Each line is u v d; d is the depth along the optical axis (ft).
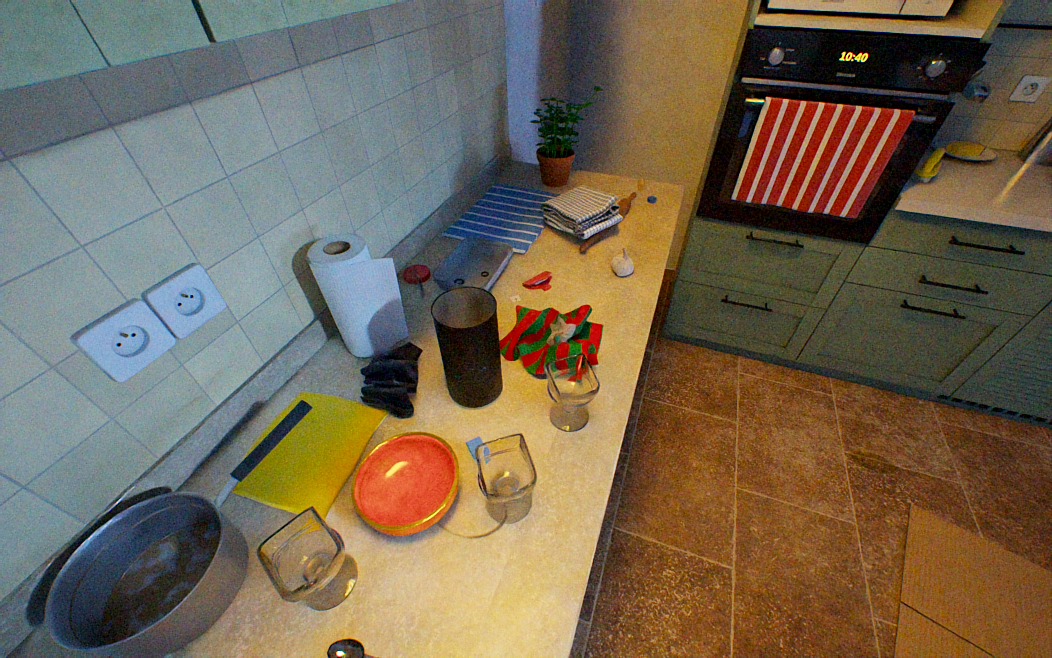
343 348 2.876
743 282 5.883
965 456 5.657
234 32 0.912
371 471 2.133
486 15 3.907
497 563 1.912
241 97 2.024
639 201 4.427
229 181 2.064
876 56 3.915
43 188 1.471
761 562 4.704
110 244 1.683
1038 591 4.490
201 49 1.821
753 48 4.174
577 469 2.243
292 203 2.428
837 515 5.083
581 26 6.199
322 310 2.843
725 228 5.482
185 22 0.825
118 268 1.726
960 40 3.713
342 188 2.756
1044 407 5.604
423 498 2.097
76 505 1.783
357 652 1.667
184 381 2.086
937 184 4.751
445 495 2.089
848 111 4.077
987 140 5.492
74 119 1.503
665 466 5.534
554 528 2.024
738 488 5.329
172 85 1.753
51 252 1.528
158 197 1.800
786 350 6.359
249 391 2.422
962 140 5.574
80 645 1.499
